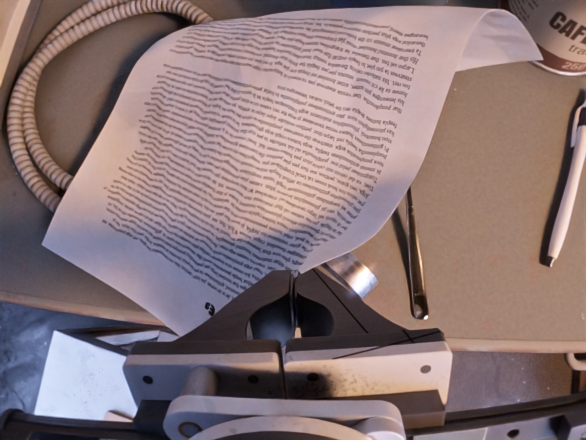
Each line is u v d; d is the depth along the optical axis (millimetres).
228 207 225
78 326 1028
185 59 255
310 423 81
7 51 310
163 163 257
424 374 106
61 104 304
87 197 270
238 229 222
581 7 219
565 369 938
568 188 262
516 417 101
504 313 256
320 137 208
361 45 189
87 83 306
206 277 234
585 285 255
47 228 284
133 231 262
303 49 206
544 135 278
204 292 233
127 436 107
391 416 89
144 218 260
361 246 270
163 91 261
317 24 206
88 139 296
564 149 275
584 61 264
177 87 254
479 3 302
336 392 109
